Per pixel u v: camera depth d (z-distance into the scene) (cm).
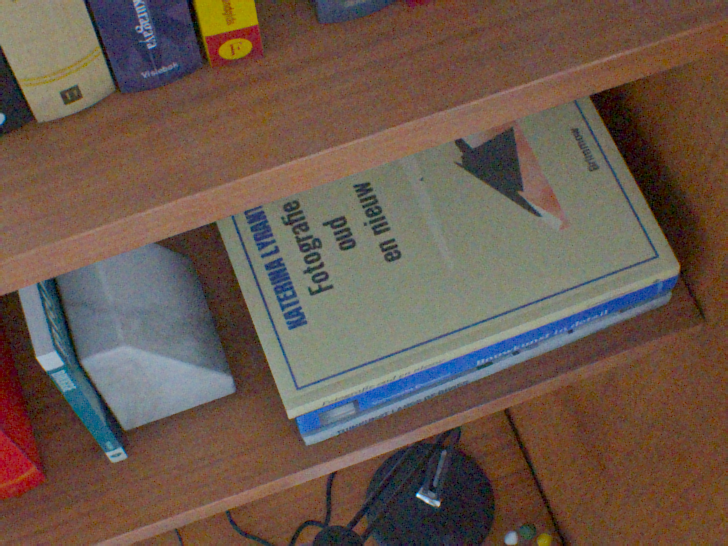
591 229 86.1
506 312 83.7
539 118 90.1
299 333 83.6
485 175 88.2
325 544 120.9
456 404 88.5
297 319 84.1
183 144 51.7
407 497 166.2
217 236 94.9
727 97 75.2
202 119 52.1
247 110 52.3
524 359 88.7
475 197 87.5
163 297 84.2
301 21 54.1
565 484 153.5
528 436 165.3
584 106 90.4
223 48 52.1
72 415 89.2
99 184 51.0
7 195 51.0
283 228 87.0
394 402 86.8
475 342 83.0
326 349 83.1
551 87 53.2
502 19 53.8
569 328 87.2
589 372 90.7
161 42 50.3
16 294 93.4
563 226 86.3
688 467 105.6
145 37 49.6
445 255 85.7
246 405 89.1
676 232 90.8
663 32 53.2
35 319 70.6
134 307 80.1
